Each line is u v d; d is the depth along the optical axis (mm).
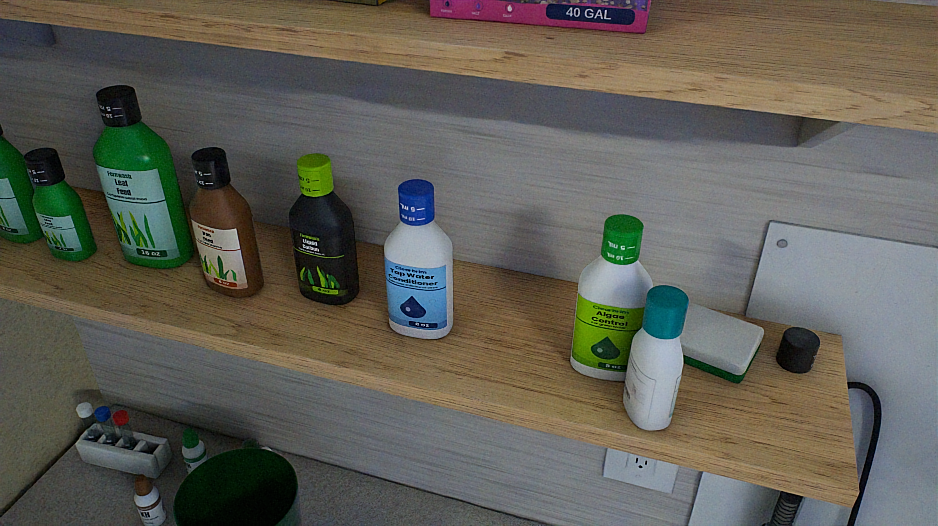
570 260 789
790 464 596
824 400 654
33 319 1065
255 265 766
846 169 647
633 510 965
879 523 838
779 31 507
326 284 748
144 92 852
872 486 813
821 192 664
